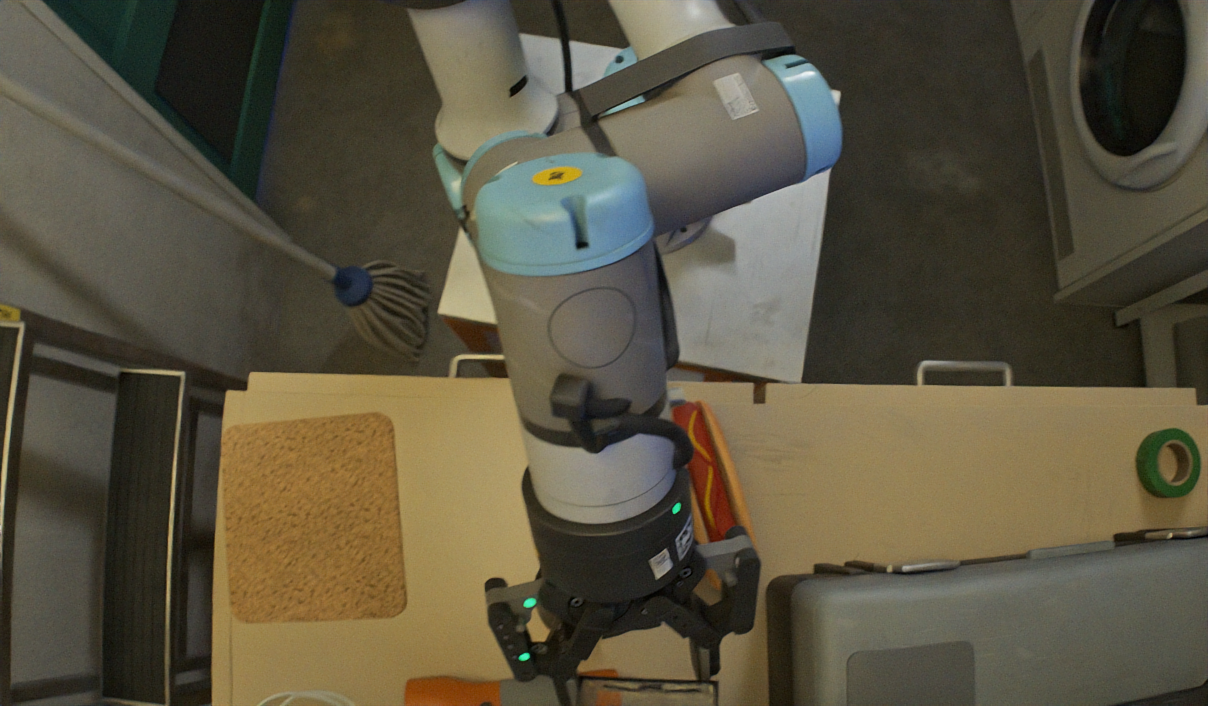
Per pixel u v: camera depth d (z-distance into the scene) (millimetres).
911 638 439
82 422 913
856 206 1615
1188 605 439
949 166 1634
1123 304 1560
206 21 1330
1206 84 1010
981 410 646
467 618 614
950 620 440
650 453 324
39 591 806
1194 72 1018
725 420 645
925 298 1576
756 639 610
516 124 542
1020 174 1633
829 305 1573
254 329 1449
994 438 641
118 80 944
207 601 1240
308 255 1182
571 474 320
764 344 753
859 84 1673
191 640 1174
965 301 1574
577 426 290
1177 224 1156
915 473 636
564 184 278
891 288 1580
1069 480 633
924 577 462
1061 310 1571
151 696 756
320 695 600
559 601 381
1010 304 1573
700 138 356
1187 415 643
